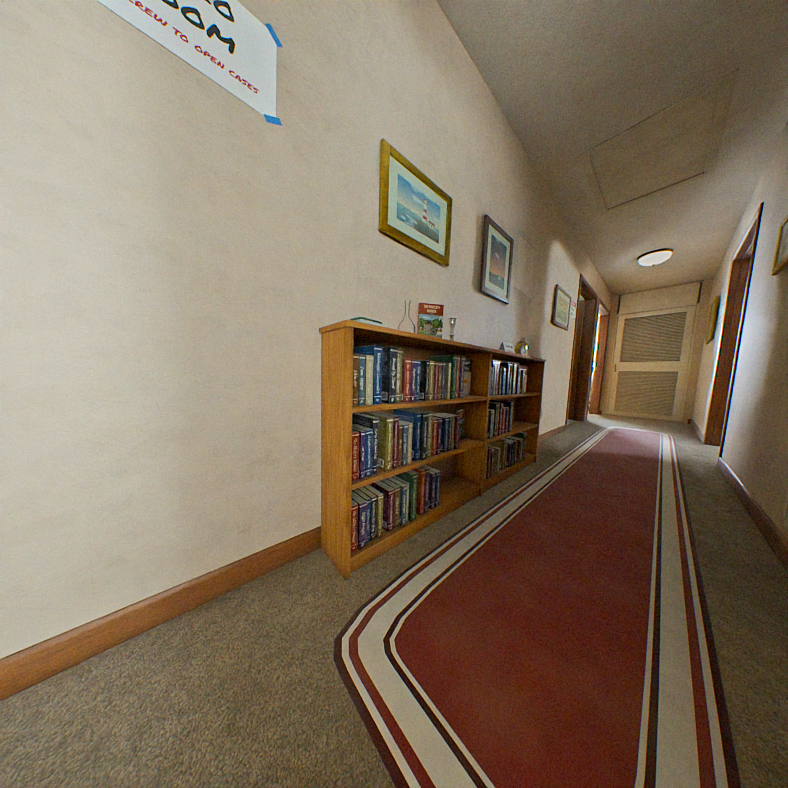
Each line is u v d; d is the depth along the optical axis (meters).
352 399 0.683
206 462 0.625
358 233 0.857
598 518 1.082
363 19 0.797
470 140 1.232
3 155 0.404
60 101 0.435
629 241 2.666
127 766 0.376
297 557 0.803
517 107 1.381
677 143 1.558
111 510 0.522
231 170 0.605
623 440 2.539
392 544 0.863
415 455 0.920
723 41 1.092
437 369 0.950
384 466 0.815
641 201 2.072
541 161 1.719
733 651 0.561
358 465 0.739
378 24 0.835
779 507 0.931
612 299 4.363
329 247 0.791
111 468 0.516
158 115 0.515
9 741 0.397
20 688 0.457
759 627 0.618
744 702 0.472
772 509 0.981
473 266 1.353
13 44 0.401
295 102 0.686
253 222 0.646
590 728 0.428
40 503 0.460
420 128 1.003
